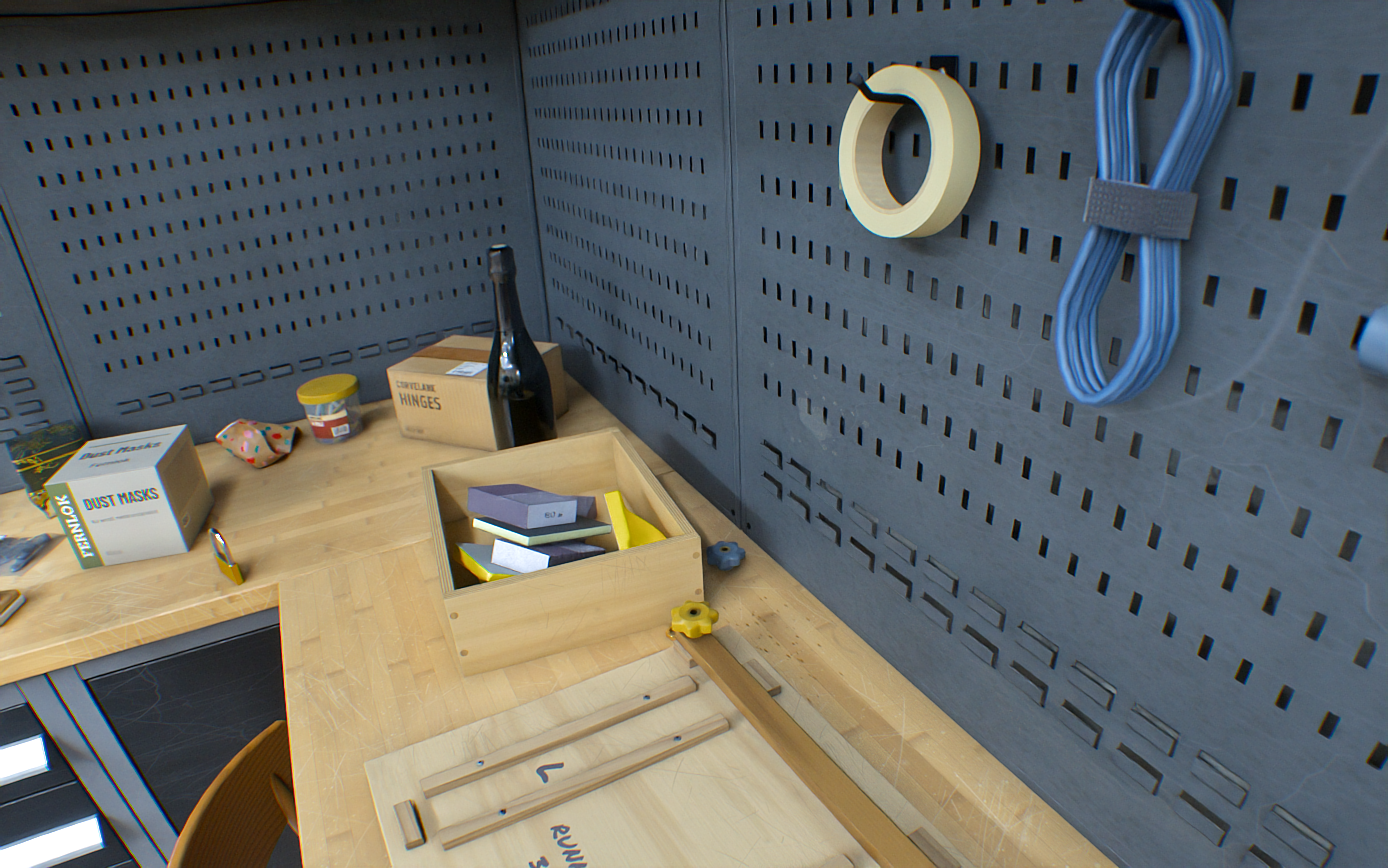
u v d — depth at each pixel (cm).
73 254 104.8
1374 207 28.8
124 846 92.8
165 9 98.7
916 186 54.0
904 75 46.5
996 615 57.3
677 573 78.1
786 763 59.5
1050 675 54.3
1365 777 34.5
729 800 58.1
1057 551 51.1
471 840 54.9
